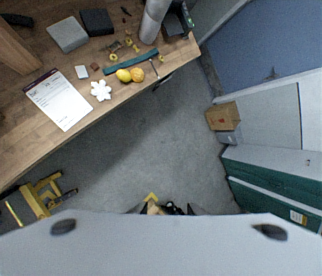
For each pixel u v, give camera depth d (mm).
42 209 733
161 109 1591
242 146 2116
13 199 847
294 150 1444
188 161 1898
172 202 1640
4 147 310
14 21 278
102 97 454
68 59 392
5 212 810
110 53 466
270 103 1402
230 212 2739
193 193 1997
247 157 1853
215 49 1619
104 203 1255
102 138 1224
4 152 311
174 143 1732
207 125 2113
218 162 2347
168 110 1652
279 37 1029
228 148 2306
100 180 1227
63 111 394
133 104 1385
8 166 317
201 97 2001
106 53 458
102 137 1223
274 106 1384
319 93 962
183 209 1890
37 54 343
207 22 1391
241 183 2146
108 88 462
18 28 305
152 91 1508
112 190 1296
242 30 1239
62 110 392
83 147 1134
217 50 1607
